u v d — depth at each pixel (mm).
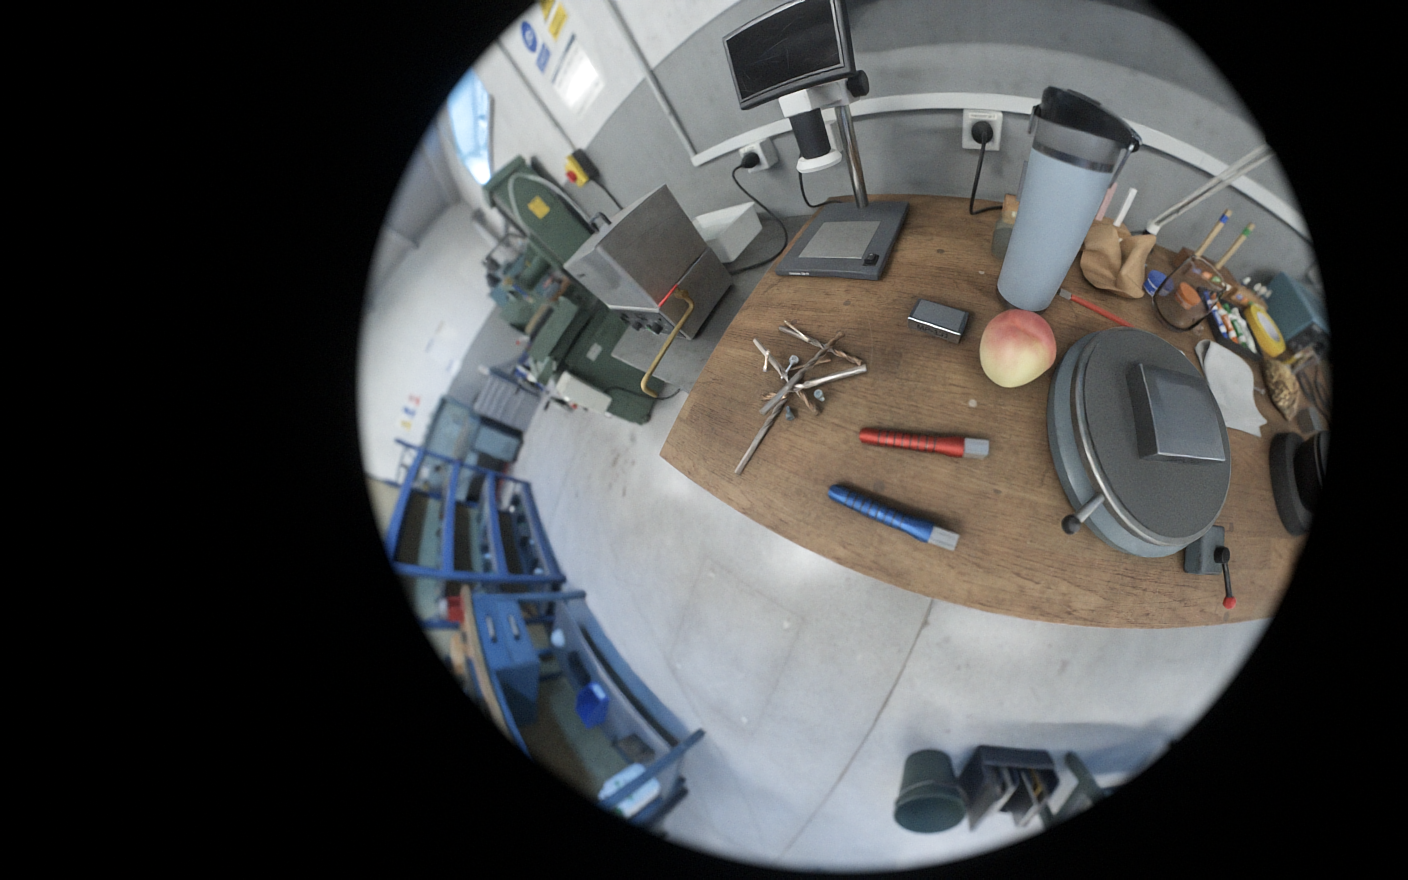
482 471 1091
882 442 245
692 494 1178
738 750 463
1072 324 264
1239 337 145
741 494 266
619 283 342
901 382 286
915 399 273
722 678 685
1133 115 146
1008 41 159
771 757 444
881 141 416
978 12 134
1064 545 165
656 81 310
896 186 507
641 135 465
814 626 782
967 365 276
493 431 1616
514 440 1913
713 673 700
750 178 589
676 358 484
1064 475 181
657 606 897
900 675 619
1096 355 190
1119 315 249
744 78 183
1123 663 346
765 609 845
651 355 519
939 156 405
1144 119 138
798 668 693
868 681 626
